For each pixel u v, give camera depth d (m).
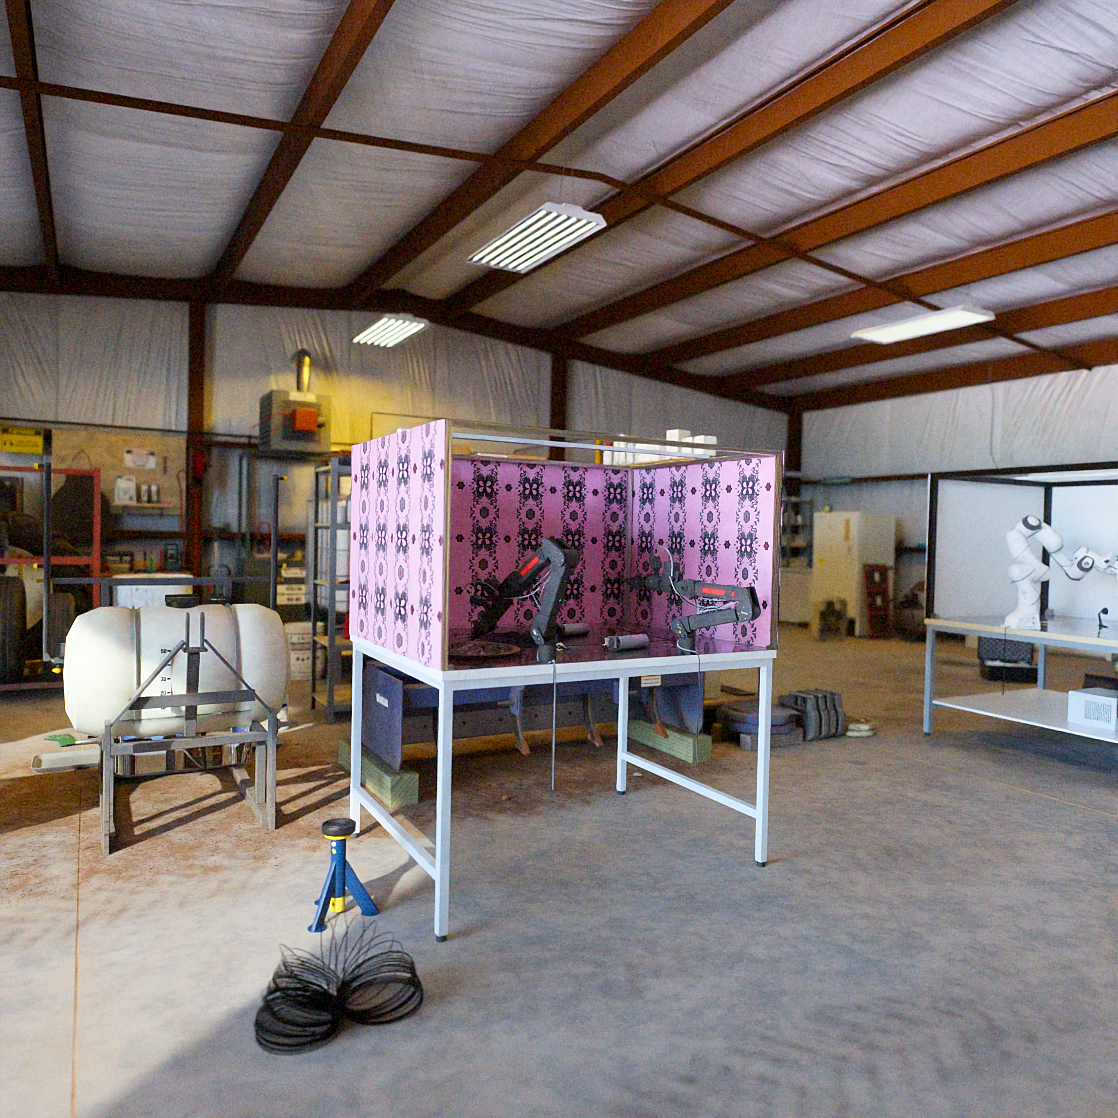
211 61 4.723
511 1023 2.177
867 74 4.779
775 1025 2.196
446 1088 1.918
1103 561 5.073
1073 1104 1.916
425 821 3.672
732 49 5.034
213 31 4.438
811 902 2.944
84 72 4.803
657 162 6.493
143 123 5.423
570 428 11.659
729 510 3.494
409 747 4.917
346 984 2.209
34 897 2.846
